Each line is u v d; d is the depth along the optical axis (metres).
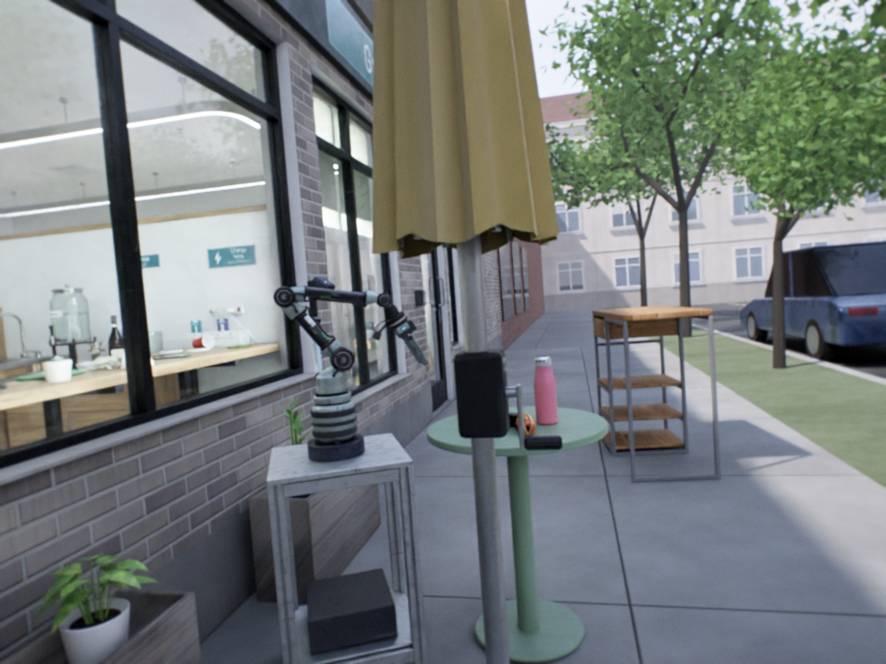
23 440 3.127
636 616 2.046
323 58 3.504
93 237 3.508
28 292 3.638
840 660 1.738
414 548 1.704
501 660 0.972
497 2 0.836
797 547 2.470
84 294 3.549
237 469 2.370
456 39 0.827
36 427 3.102
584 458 3.979
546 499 3.253
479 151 0.816
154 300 3.445
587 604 2.146
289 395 2.836
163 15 3.484
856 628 1.887
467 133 0.814
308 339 3.128
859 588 2.120
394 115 0.899
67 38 3.678
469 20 0.821
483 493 0.958
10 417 3.135
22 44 3.713
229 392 2.460
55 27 3.531
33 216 8.920
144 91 4.624
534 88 0.874
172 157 6.592
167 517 1.955
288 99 3.062
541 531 2.826
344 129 4.024
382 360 4.858
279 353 3.171
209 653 2.011
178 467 2.023
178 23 3.592
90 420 3.024
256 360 3.326
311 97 3.300
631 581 2.289
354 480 1.657
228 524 2.287
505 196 0.833
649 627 1.975
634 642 1.898
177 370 2.355
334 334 8.462
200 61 4.152
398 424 4.528
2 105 4.698
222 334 3.205
